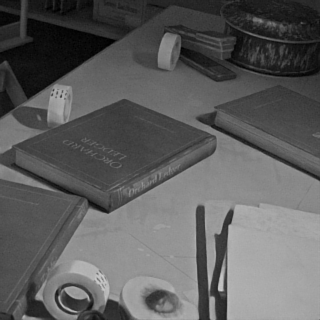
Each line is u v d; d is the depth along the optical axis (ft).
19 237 2.722
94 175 3.110
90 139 3.362
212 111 3.956
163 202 3.169
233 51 4.518
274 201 3.276
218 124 3.789
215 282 2.694
